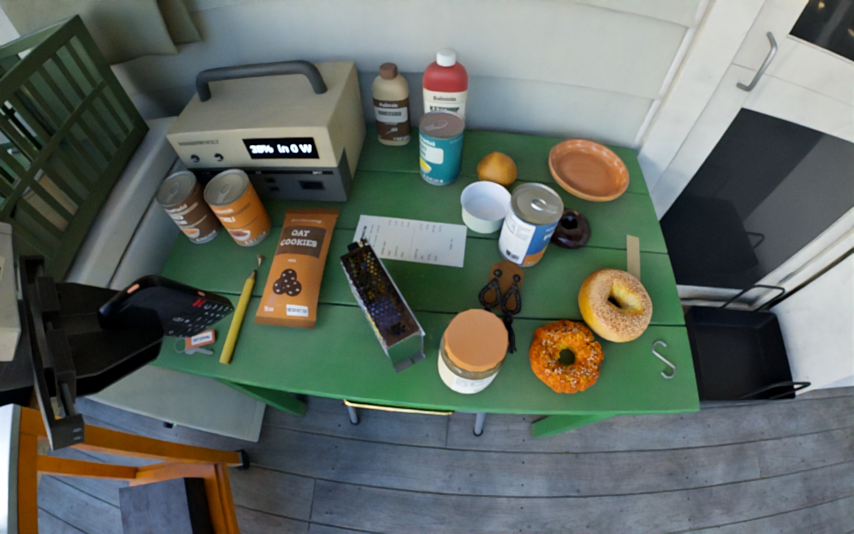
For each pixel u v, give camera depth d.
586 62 0.598
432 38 0.599
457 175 0.655
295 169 0.573
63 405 0.163
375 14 0.567
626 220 0.616
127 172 0.564
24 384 0.155
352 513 1.004
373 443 1.115
